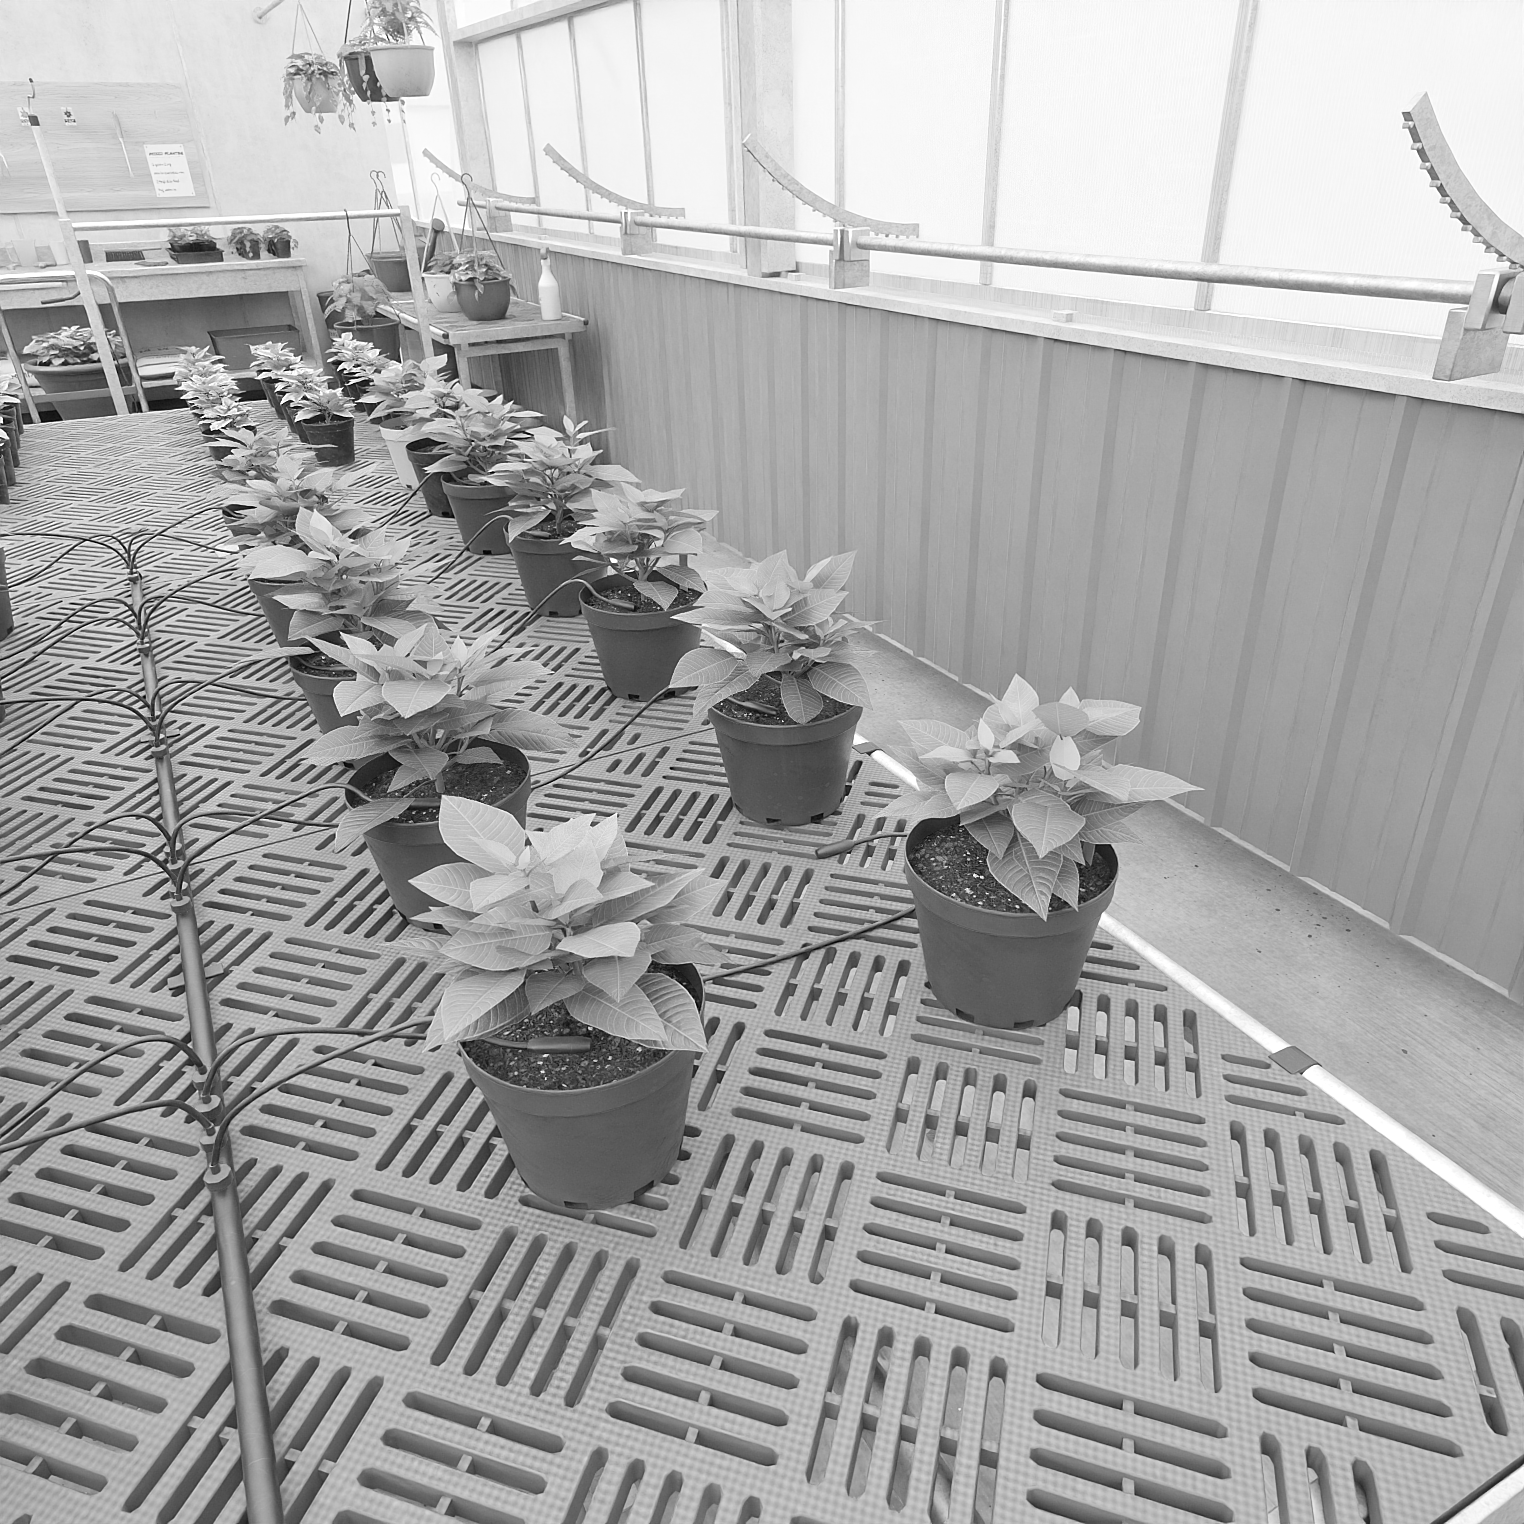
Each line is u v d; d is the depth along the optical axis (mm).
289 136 7465
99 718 1494
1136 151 2477
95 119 6981
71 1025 963
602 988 673
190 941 1027
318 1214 781
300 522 1306
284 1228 773
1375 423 2036
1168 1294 1565
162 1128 857
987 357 2891
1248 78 2211
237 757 1383
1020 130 2760
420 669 972
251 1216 782
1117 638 2731
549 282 4955
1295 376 2125
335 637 1385
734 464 4318
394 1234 773
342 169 7668
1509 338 1912
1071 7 2542
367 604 1284
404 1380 674
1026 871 828
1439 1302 697
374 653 995
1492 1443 625
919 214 3167
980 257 2654
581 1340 691
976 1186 780
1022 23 2677
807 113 3526
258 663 1639
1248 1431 632
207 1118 829
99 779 1345
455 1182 800
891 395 3310
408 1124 854
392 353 4645
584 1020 683
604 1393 662
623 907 726
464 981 684
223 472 1795
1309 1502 601
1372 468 2061
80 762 1385
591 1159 737
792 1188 784
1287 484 2221
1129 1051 903
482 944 689
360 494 2442
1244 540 2340
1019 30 2690
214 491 1859
